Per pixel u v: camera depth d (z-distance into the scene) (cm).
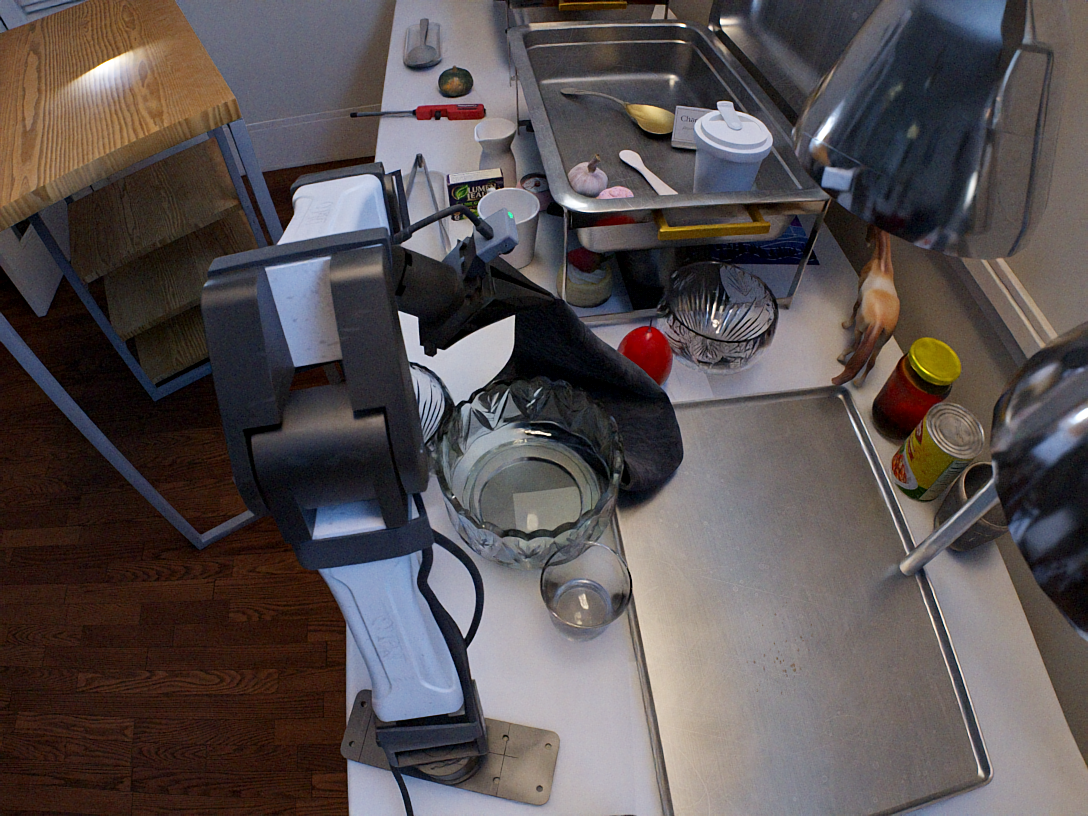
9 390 178.3
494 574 65.7
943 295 79.5
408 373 32.6
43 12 169.8
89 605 136.9
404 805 52.4
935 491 66.5
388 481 30.3
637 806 52.0
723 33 97.7
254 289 27.9
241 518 148.5
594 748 55.3
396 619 36.5
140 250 141.9
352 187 41.7
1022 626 58.9
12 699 121.5
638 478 64.7
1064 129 52.9
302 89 216.3
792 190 69.9
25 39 113.3
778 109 81.5
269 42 198.9
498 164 99.4
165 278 167.2
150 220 148.3
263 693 126.5
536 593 64.4
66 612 135.5
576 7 109.8
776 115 80.4
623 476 69.9
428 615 40.9
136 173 163.1
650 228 74.0
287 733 121.6
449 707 42.8
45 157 76.3
